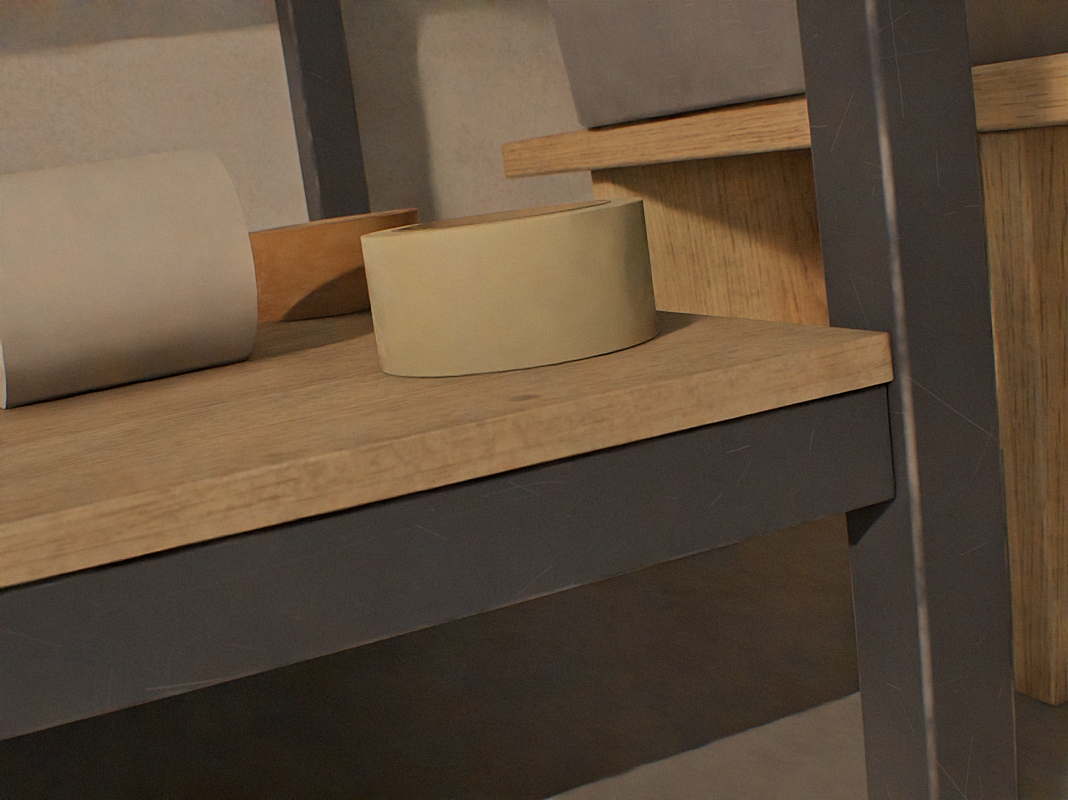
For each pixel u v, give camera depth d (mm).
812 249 1009
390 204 1097
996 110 556
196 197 544
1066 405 607
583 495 395
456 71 1105
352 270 729
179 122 1020
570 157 927
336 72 994
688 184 959
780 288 1001
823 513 431
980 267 435
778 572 885
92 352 531
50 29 972
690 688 718
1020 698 646
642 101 799
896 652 461
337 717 744
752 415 417
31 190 524
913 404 431
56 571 333
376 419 399
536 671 772
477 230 444
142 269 529
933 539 441
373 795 642
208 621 354
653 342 476
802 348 421
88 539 336
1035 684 638
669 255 959
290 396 467
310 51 984
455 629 862
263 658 361
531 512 389
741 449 415
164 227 534
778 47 664
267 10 1036
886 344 430
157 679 350
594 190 955
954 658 452
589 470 395
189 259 538
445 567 380
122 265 525
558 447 386
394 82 1085
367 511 368
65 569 334
